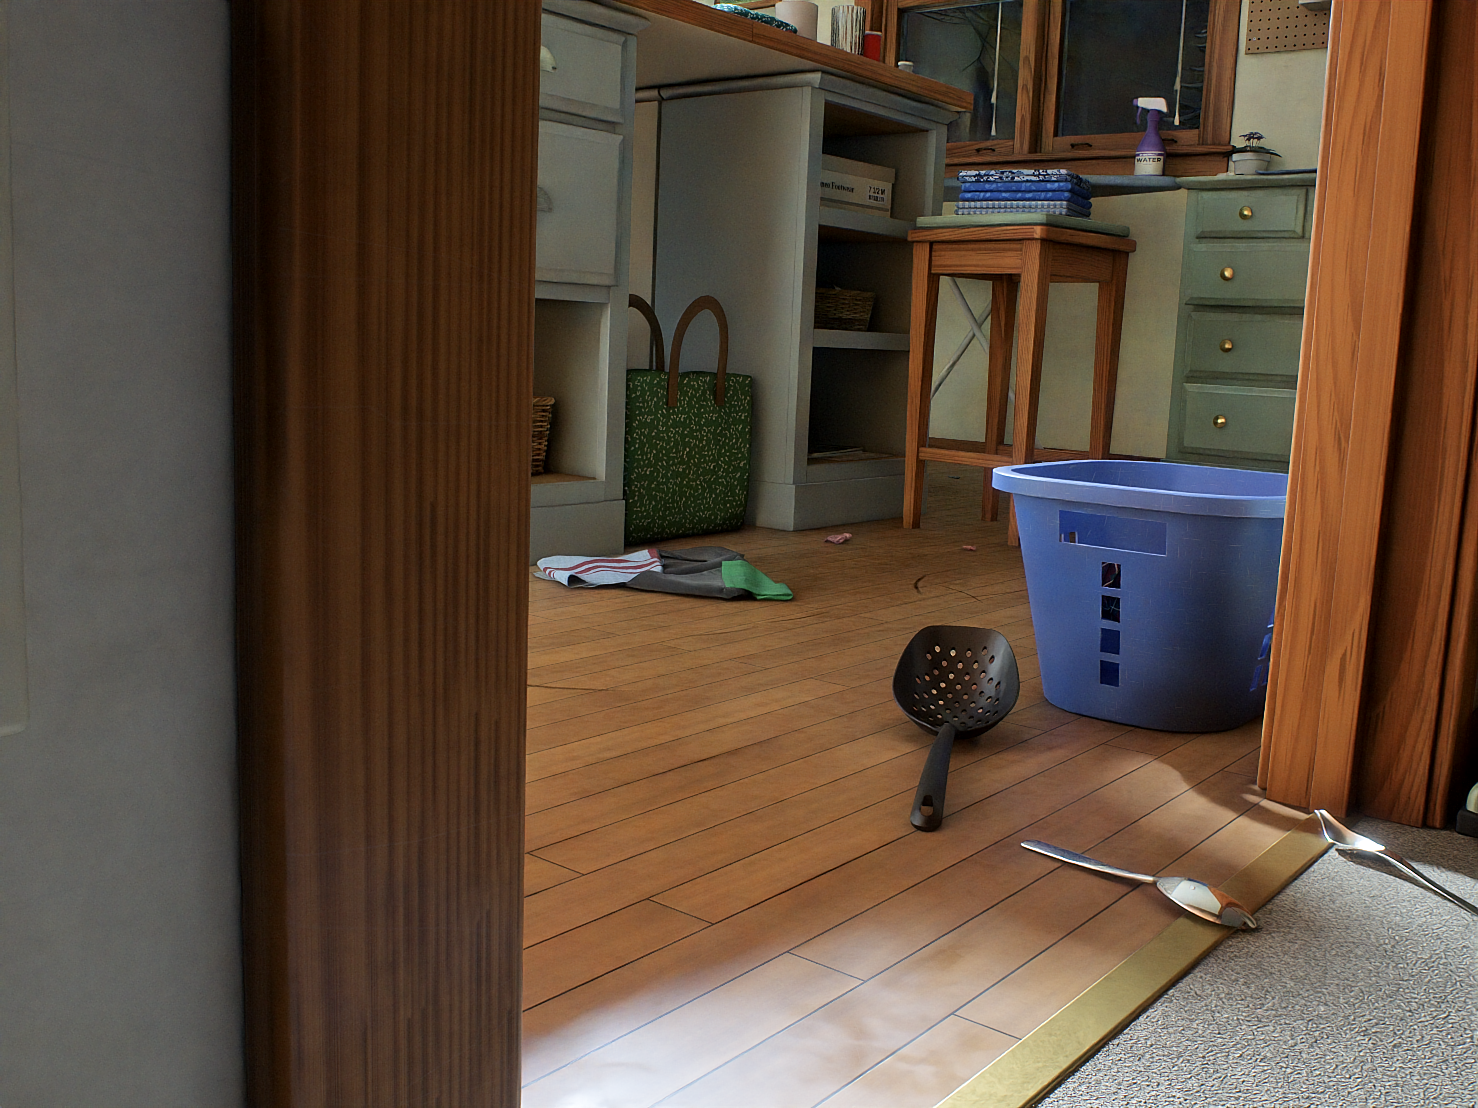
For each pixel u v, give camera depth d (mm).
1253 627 1324
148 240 229
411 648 263
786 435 2670
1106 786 1174
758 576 2042
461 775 277
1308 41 3734
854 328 2919
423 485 260
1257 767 1246
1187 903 899
